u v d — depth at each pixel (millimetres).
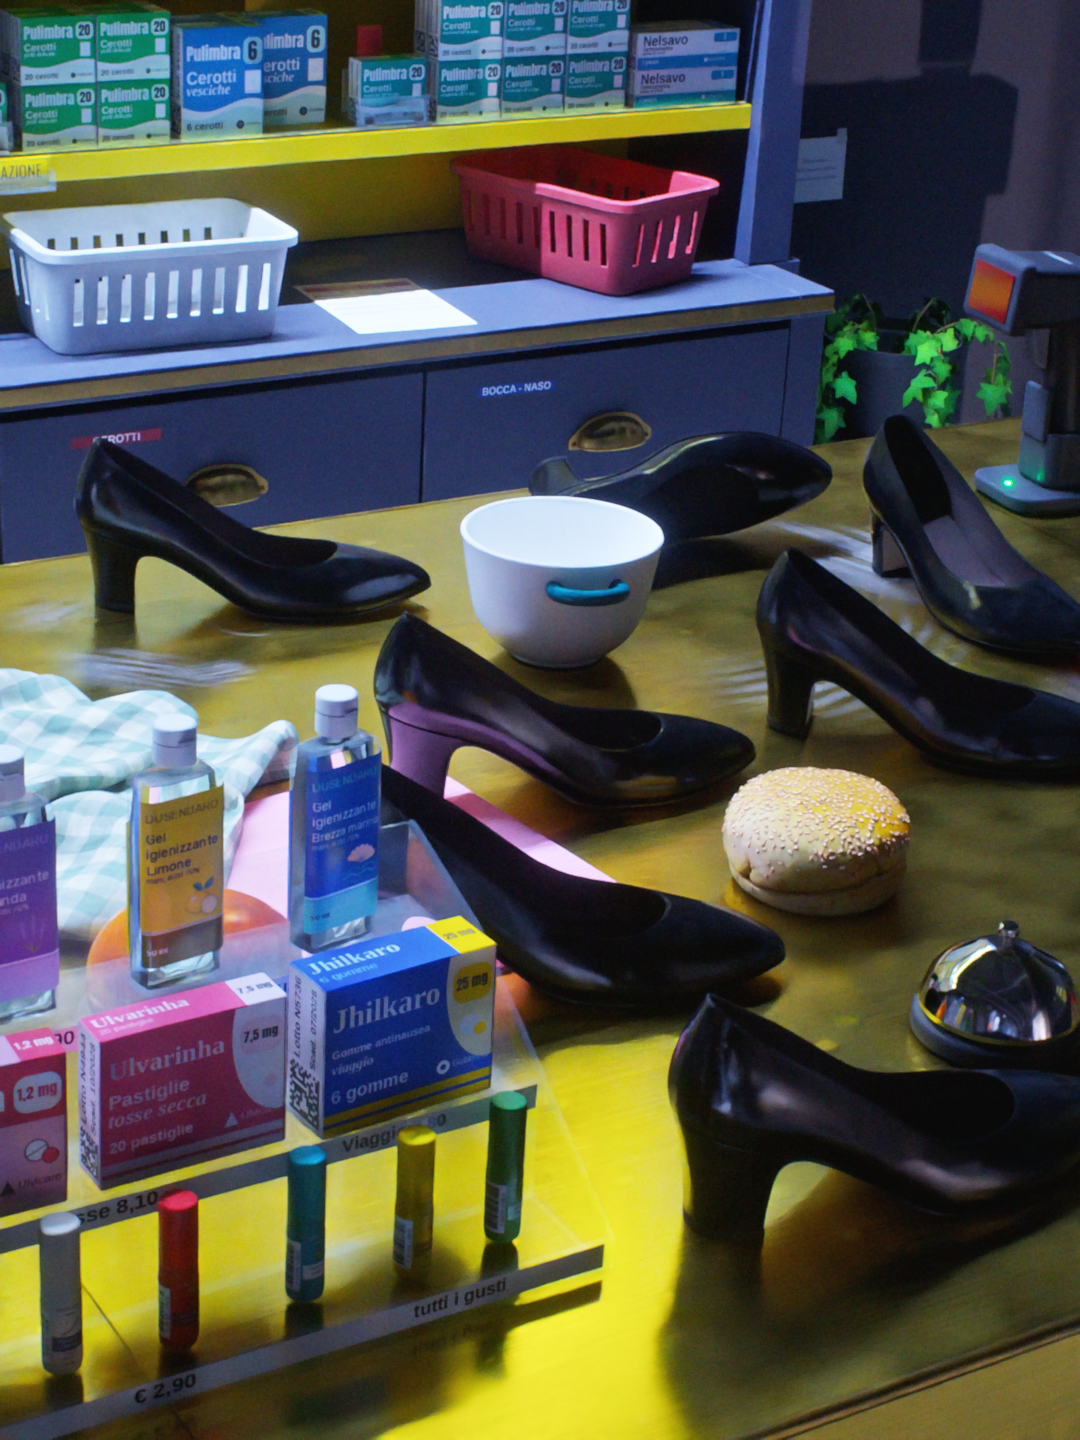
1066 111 4104
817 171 3904
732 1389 1096
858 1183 1236
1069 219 4187
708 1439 1067
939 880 1517
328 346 3077
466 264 3438
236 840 1499
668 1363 1109
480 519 1787
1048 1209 1225
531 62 3276
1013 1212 1221
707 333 3369
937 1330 1139
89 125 3019
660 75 3376
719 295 3362
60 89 2987
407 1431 1062
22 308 3069
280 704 1692
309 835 1177
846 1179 1239
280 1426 1061
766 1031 1208
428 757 1545
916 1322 1143
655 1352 1115
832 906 1462
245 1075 1131
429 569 1918
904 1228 1205
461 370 3186
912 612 1889
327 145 3157
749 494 2005
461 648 1573
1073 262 2043
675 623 1848
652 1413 1080
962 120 4008
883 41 3882
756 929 1397
